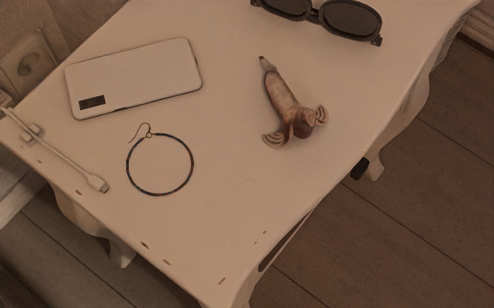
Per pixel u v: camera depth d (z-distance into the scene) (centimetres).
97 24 86.3
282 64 71.7
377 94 70.2
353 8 68.4
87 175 65.8
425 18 74.2
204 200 65.3
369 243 116.0
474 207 118.7
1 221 115.4
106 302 111.8
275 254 76.3
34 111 69.4
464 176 121.2
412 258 114.9
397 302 111.7
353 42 72.9
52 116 69.1
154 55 71.2
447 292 112.4
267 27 73.7
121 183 66.0
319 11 70.5
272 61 71.9
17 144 67.8
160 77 70.1
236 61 71.9
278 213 64.7
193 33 73.4
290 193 65.6
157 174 66.4
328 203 119.1
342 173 66.6
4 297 56.6
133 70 70.4
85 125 68.7
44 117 69.1
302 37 73.1
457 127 125.3
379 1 75.1
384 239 116.3
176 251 63.1
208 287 61.7
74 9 87.6
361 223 117.5
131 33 73.4
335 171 66.5
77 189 65.8
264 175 66.4
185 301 111.8
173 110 69.4
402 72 71.3
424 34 73.3
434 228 117.1
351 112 69.3
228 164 66.9
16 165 110.5
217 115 69.2
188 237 63.7
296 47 72.6
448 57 131.8
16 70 94.5
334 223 117.5
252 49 72.5
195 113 69.3
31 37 93.3
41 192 120.0
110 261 114.7
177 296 112.2
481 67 130.8
